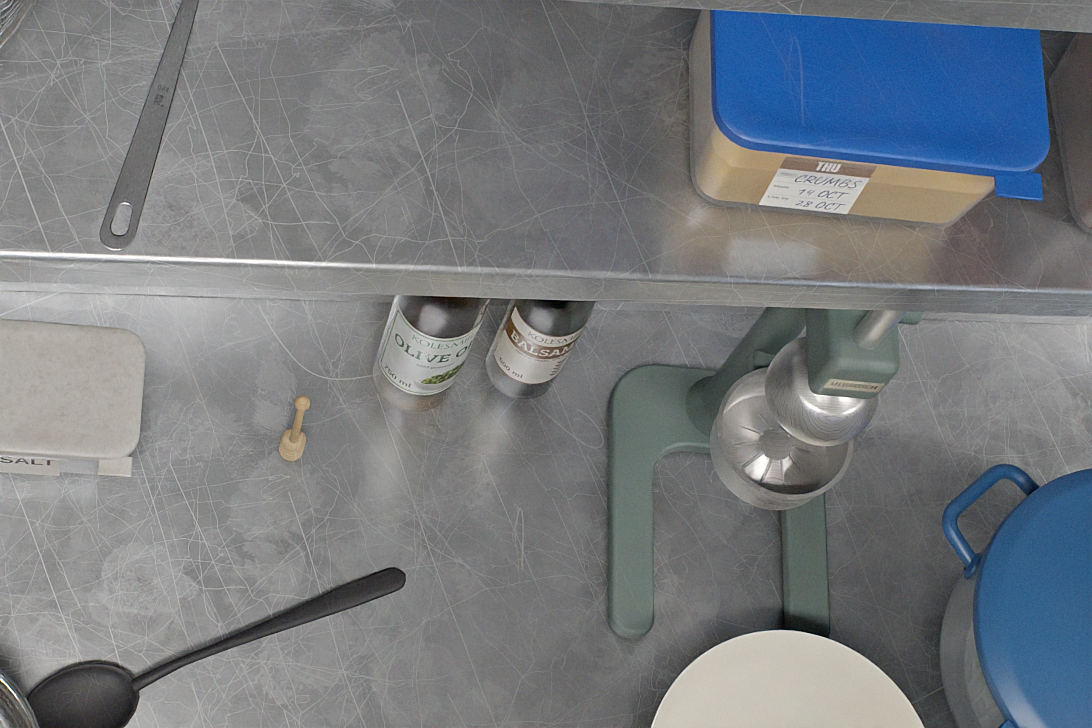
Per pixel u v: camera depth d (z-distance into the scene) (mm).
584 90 1179
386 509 1769
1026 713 1617
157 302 1802
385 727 1697
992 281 1183
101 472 1658
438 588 1751
